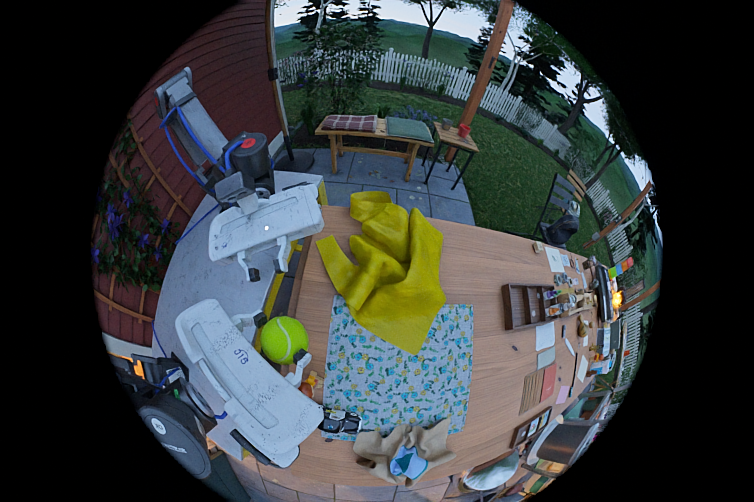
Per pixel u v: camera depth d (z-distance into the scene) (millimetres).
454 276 410
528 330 359
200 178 235
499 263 440
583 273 484
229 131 813
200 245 340
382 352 324
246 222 217
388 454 216
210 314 139
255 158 185
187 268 307
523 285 384
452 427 250
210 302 150
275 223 220
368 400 278
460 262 428
